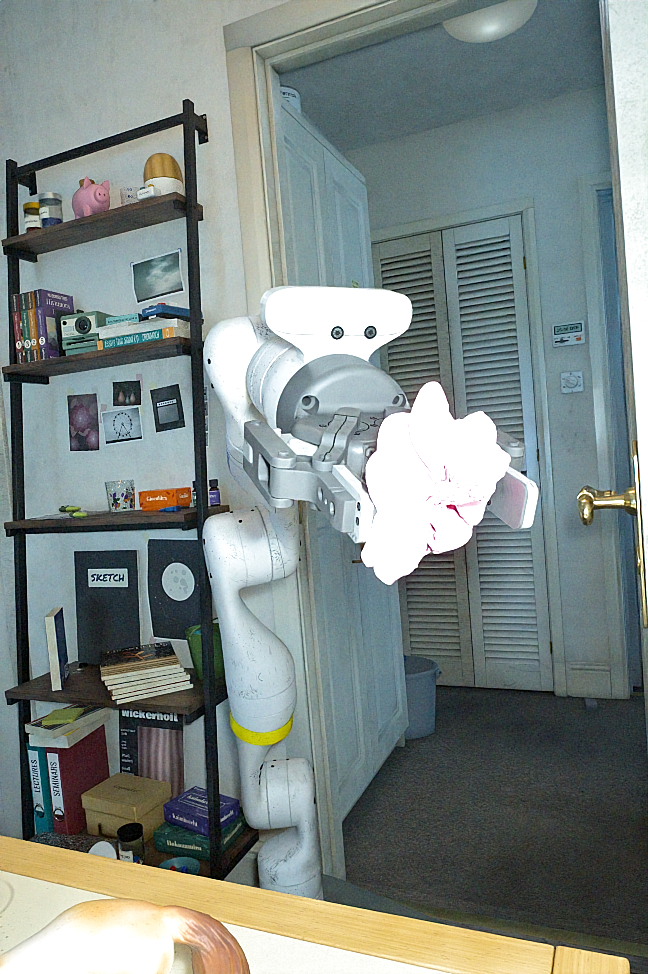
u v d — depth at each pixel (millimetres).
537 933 1496
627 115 596
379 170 3003
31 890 560
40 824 1699
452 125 2866
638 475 636
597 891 1620
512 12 2006
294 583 1599
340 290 400
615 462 2718
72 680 1691
